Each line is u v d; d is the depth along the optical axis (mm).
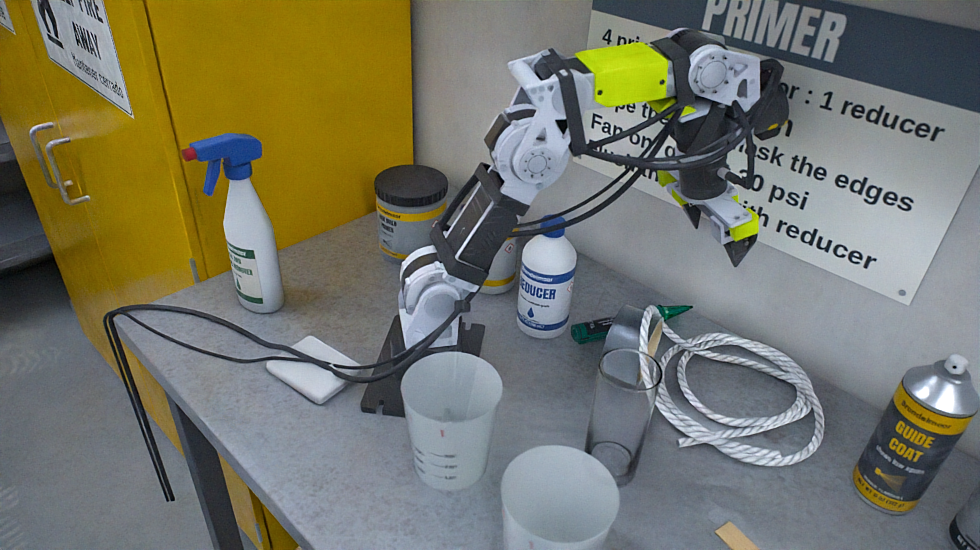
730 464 777
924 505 743
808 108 784
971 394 648
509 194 728
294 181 1162
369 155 1257
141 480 1787
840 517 725
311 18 1053
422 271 771
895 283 791
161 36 906
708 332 972
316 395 814
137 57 916
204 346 897
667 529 703
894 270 786
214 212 1077
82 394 2025
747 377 898
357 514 700
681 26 854
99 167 1264
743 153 862
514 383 868
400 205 1004
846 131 765
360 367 816
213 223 1084
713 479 758
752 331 957
